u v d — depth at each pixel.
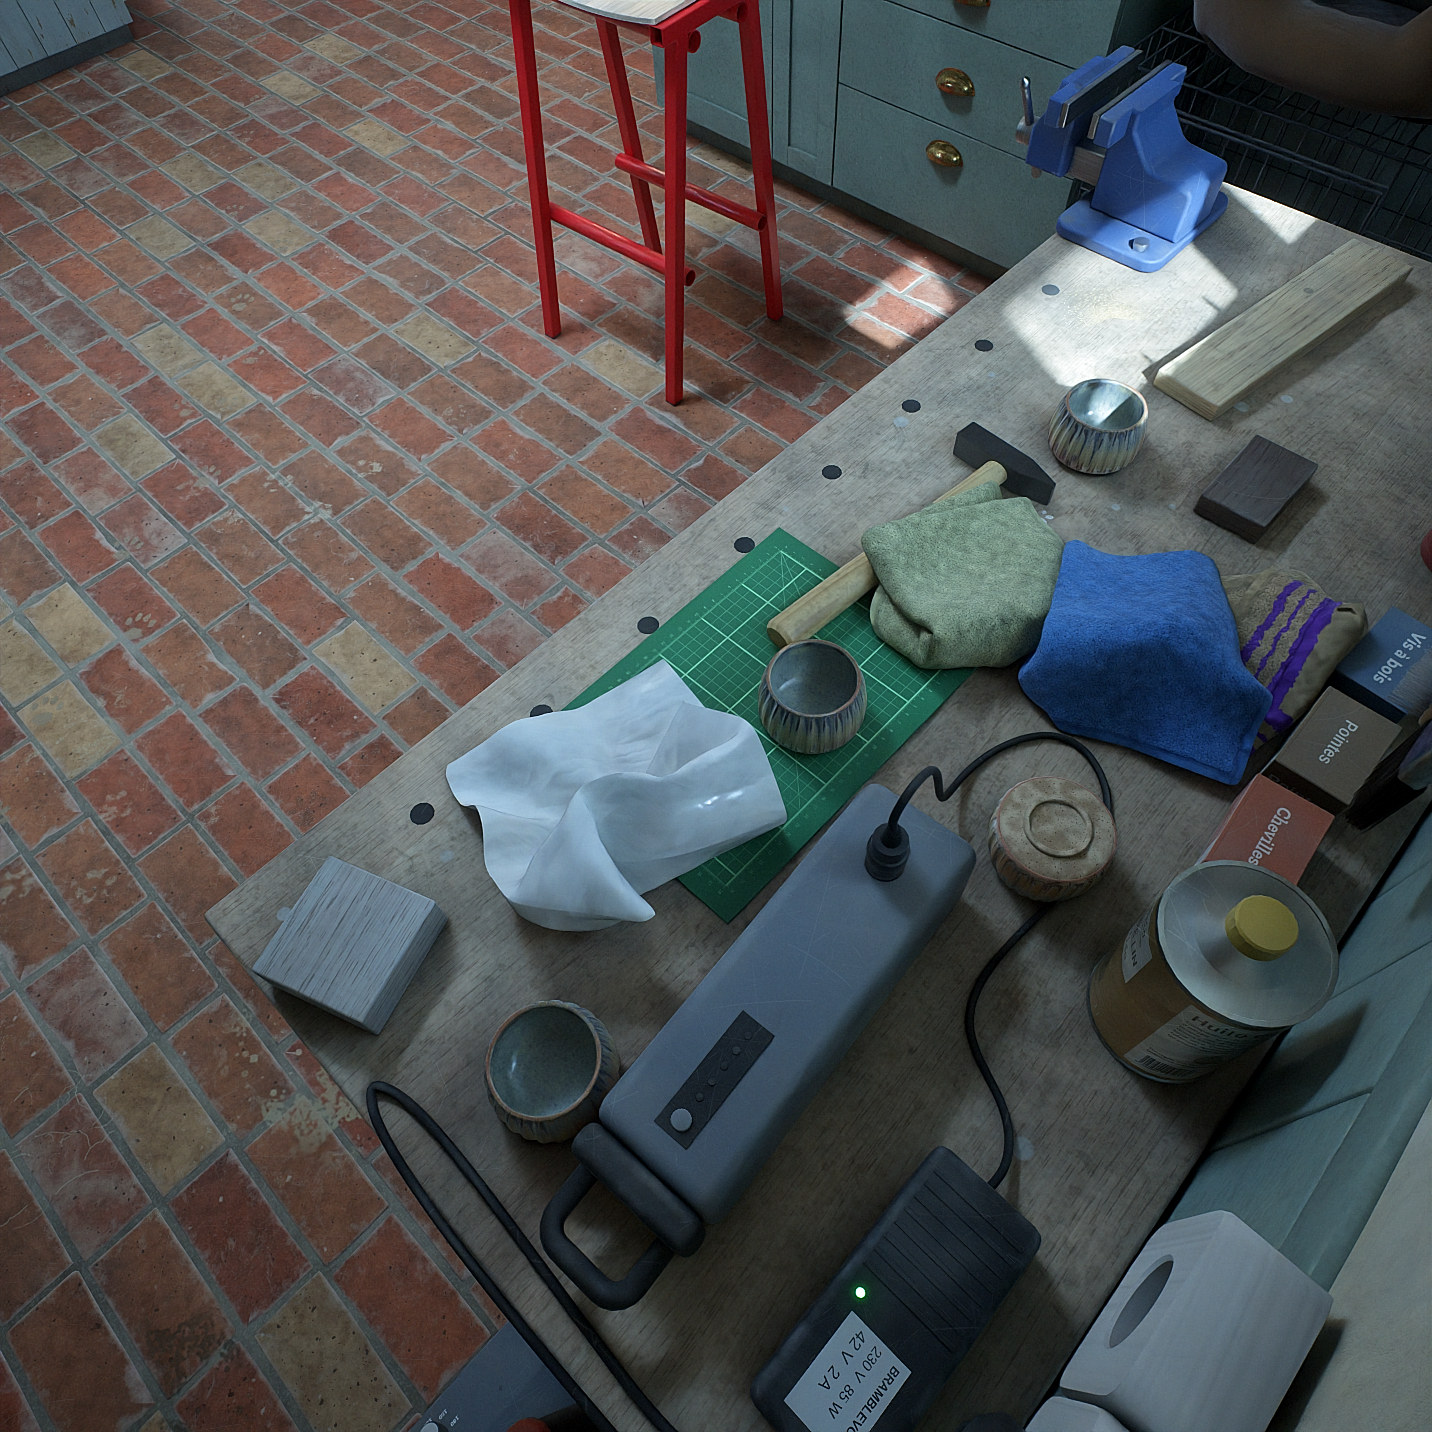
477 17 3.334
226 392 2.358
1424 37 1.503
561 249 2.610
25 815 1.767
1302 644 0.744
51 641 1.975
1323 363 0.971
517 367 2.364
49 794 1.787
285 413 2.309
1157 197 1.037
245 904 0.713
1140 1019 0.578
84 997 1.585
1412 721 0.755
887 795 0.657
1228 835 0.668
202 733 1.845
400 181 2.814
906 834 0.600
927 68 2.148
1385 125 2.049
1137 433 0.871
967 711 0.775
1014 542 0.823
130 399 2.358
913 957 0.642
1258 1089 0.612
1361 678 0.731
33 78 3.203
